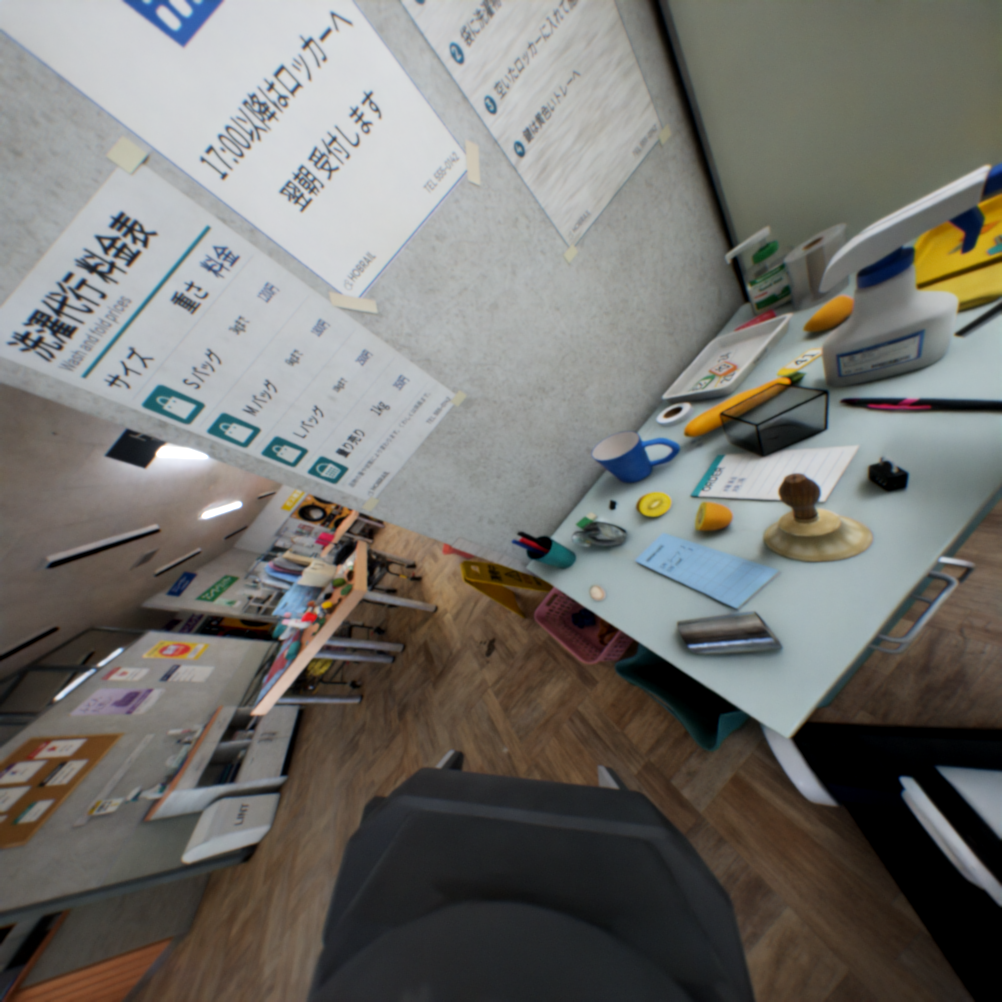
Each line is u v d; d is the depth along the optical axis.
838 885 0.573
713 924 0.074
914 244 0.401
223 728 2.749
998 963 0.390
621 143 0.417
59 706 2.595
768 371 0.480
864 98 0.365
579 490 0.641
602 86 0.382
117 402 0.297
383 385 0.397
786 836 0.646
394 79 0.299
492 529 0.574
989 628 0.618
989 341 0.300
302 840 1.911
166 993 1.997
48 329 0.263
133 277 0.273
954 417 0.285
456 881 0.066
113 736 2.557
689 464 0.484
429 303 0.386
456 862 0.072
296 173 0.293
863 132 0.388
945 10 0.302
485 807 0.091
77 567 2.404
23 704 3.371
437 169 0.340
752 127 0.422
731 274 0.605
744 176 0.471
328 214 0.314
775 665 0.273
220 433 0.341
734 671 0.291
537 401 0.513
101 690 2.858
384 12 0.281
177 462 2.581
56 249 0.250
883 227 0.246
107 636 4.187
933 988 0.470
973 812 0.269
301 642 2.167
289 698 2.164
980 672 0.597
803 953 0.559
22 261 0.245
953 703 0.598
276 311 0.324
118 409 0.300
